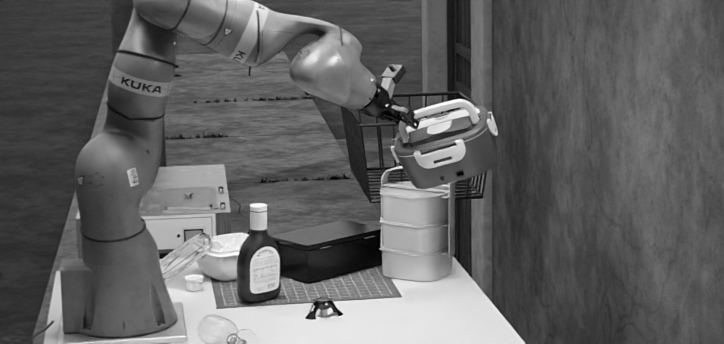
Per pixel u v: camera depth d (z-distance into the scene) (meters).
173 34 3.312
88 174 3.281
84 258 3.383
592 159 3.926
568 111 4.149
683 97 3.191
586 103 3.961
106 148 3.297
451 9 6.246
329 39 3.320
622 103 3.636
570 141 4.142
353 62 3.320
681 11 3.180
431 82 6.305
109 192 3.276
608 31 3.728
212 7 3.205
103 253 3.336
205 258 3.817
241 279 3.598
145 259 3.367
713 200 3.037
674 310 3.313
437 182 3.526
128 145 3.318
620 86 3.647
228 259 3.777
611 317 3.813
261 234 3.595
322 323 3.465
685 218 3.213
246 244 3.593
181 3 3.169
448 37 6.269
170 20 3.180
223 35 3.236
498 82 5.051
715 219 3.030
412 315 3.513
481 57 5.141
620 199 3.688
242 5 3.255
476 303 3.597
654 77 3.381
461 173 3.513
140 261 3.358
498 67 5.040
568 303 4.242
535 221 4.601
